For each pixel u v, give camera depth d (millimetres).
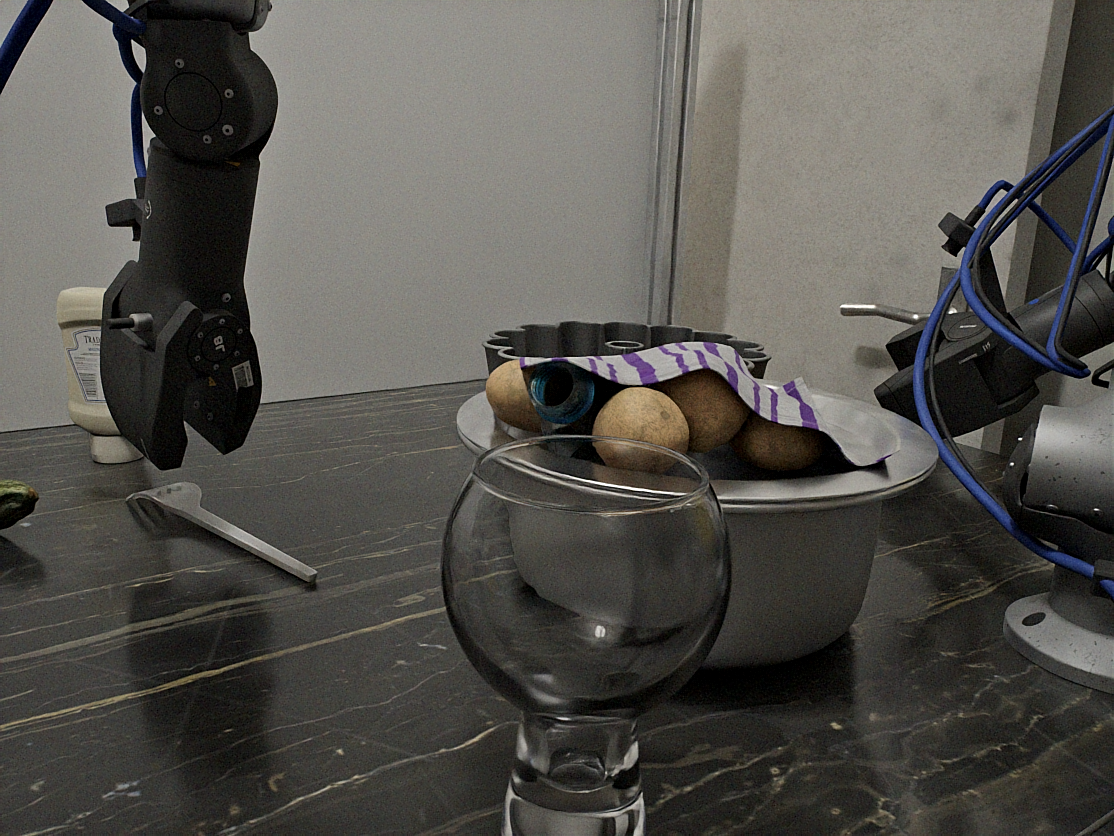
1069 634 514
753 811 390
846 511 476
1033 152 1019
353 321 1048
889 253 1176
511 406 511
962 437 1118
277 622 535
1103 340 821
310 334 1023
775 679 493
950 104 1085
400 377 1097
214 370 618
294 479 775
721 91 1394
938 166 1106
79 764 406
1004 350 836
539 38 1099
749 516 453
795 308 1317
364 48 985
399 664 495
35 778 397
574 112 1149
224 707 451
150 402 605
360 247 1033
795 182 1292
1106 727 461
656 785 405
